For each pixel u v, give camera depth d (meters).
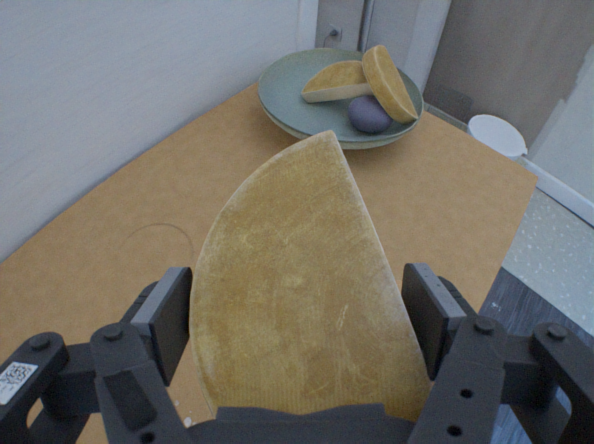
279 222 0.120
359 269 0.111
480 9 1.301
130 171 0.547
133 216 0.497
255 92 0.680
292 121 0.576
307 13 0.704
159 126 0.593
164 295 0.100
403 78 0.623
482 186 0.570
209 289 0.114
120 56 0.452
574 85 1.231
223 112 0.640
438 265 0.478
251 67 0.693
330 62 0.664
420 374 0.099
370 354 0.102
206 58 0.586
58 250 0.457
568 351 0.069
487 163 0.604
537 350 0.075
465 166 0.594
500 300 1.282
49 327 0.393
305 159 0.128
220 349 0.106
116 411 0.051
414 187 0.557
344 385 0.099
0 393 0.056
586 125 1.295
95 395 0.076
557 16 1.106
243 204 0.124
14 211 0.438
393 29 1.589
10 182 0.411
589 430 0.054
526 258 1.397
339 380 0.100
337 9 1.703
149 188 0.529
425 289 0.102
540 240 1.456
